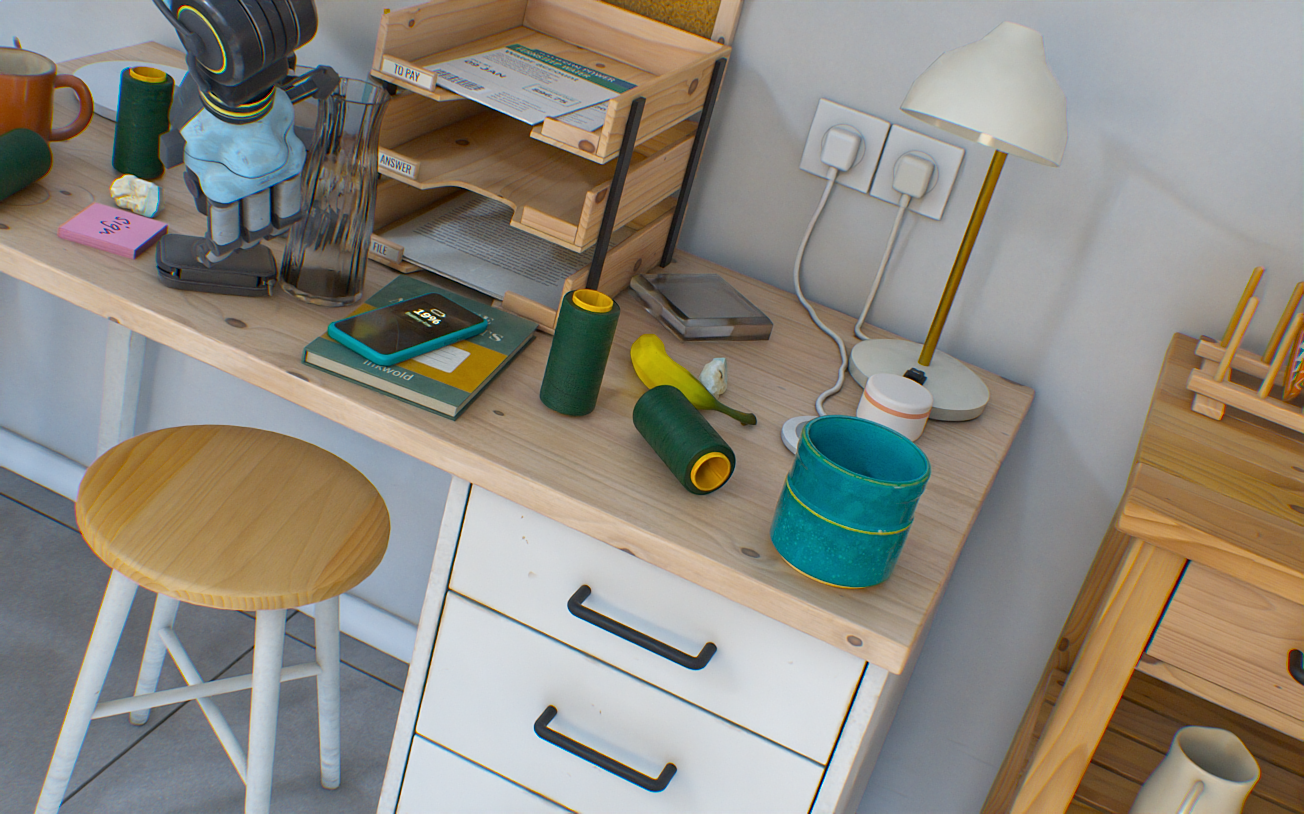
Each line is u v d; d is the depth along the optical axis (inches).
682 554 51.70
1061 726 56.08
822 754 53.35
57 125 69.04
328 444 87.23
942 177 68.94
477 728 58.71
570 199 65.06
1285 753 69.69
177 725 81.16
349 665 88.70
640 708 55.57
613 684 55.65
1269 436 59.44
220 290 58.93
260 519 66.96
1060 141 52.15
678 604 53.47
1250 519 52.76
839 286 72.83
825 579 51.43
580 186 66.66
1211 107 64.21
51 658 83.19
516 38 70.28
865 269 72.08
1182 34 63.68
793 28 69.53
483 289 63.79
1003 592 75.00
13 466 96.42
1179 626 53.07
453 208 70.25
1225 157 64.66
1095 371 69.70
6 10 85.35
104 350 91.04
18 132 62.19
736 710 54.06
